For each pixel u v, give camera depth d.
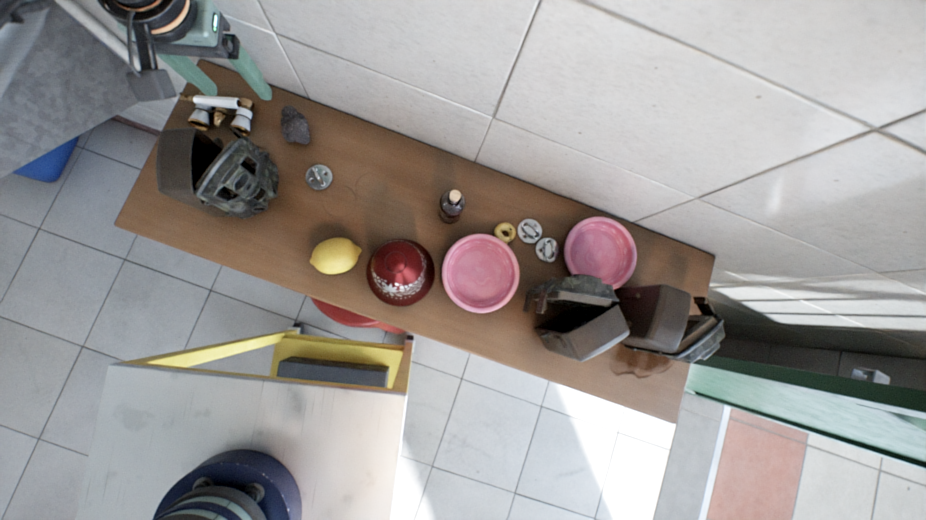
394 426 0.529
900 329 0.674
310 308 1.327
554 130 0.458
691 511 1.372
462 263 0.585
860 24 0.225
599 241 0.614
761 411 1.071
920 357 0.785
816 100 0.290
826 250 0.501
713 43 0.274
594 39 0.308
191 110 0.581
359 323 0.904
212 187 0.441
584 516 1.331
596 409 1.386
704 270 0.637
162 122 1.125
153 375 0.505
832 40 0.240
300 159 0.589
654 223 0.614
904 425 0.522
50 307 1.238
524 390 1.367
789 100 0.297
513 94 0.417
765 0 0.233
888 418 0.527
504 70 0.384
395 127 0.604
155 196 0.558
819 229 0.459
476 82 0.419
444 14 0.339
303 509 0.503
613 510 1.344
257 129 0.588
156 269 1.289
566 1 0.284
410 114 0.545
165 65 0.682
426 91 0.475
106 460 0.486
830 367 0.963
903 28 0.218
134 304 1.267
